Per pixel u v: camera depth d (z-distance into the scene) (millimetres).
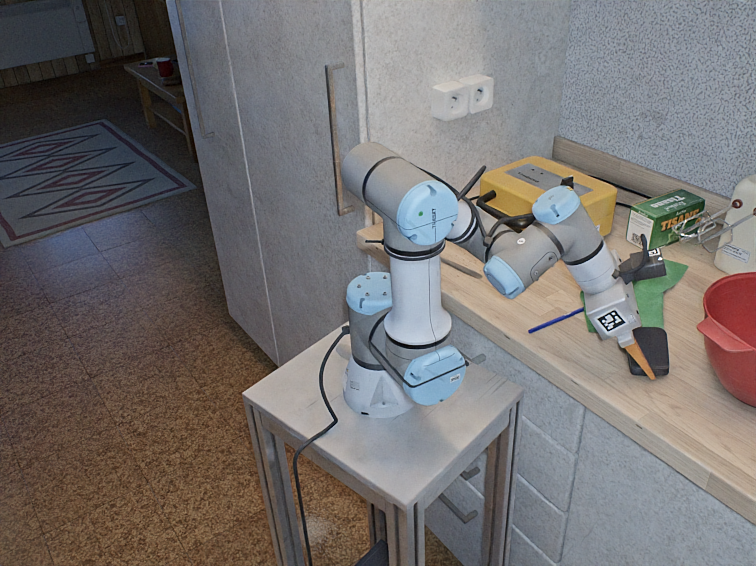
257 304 2272
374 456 1012
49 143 4459
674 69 1394
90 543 1895
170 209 3595
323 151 1511
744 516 864
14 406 2375
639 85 1473
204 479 2067
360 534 1882
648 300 1193
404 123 1408
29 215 3595
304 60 1438
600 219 1336
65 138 4523
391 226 812
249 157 1877
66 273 3101
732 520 922
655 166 1512
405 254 823
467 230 973
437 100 1406
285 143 1657
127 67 4375
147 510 1980
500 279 920
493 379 1142
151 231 3400
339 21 1278
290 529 1328
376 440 1039
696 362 1059
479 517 1514
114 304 2875
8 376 2512
